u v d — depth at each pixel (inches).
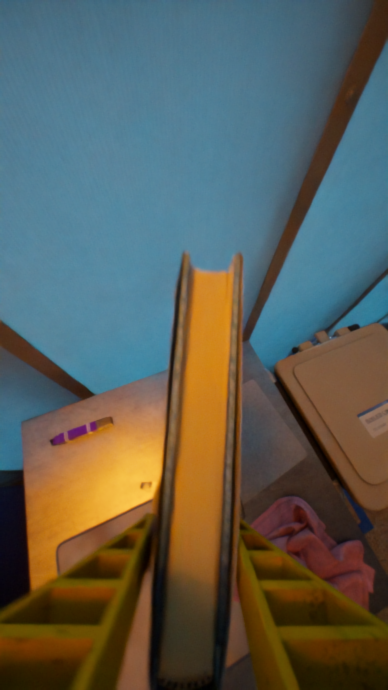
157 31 7.73
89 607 2.18
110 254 13.97
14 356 18.01
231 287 3.81
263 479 20.47
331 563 16.39
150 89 8.81
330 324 45.05
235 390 3.63
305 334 44.21
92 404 23.15
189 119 10.04
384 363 29.69
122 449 21.28
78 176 10.18
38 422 22.11
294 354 30.22
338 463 24.00
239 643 15.60
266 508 19.53
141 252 14.71
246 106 10.43
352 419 26.04
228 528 2.91
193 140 10.75
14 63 7.15
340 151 14.20
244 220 15.77
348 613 2.04
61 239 12.12
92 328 18.89
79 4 6.76
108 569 2.69
